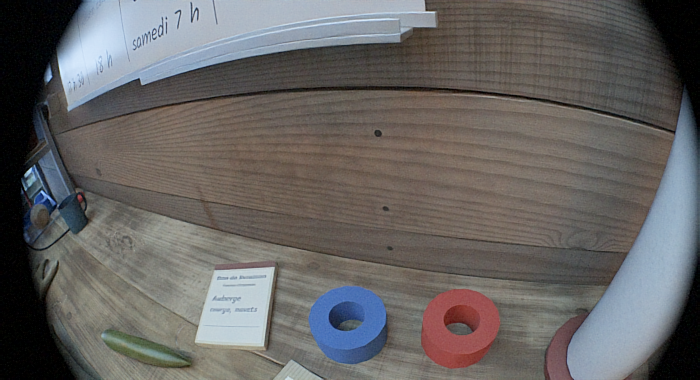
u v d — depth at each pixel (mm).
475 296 317
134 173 536
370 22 168
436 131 295
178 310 374
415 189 343
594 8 166
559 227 307
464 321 328
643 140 209
